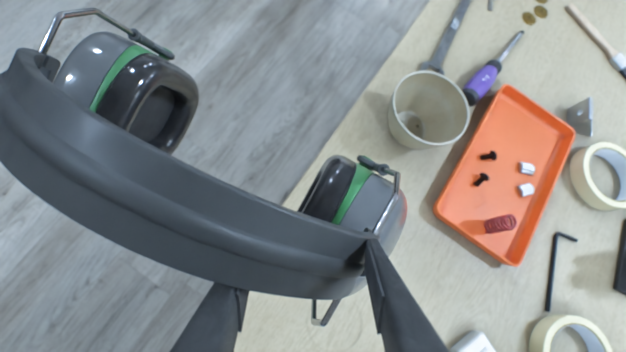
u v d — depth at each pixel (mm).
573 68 603
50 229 1081
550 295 478
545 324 457
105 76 206
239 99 1296
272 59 1363
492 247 486
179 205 107
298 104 1328
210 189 108
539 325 463
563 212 523
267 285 125
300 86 1350
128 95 206
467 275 473
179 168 105
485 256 484
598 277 503
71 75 205
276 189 1227
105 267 1077
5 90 127
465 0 595
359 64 1419
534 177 528
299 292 135
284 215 118
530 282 485
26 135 109
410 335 103
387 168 214
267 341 413
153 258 108
